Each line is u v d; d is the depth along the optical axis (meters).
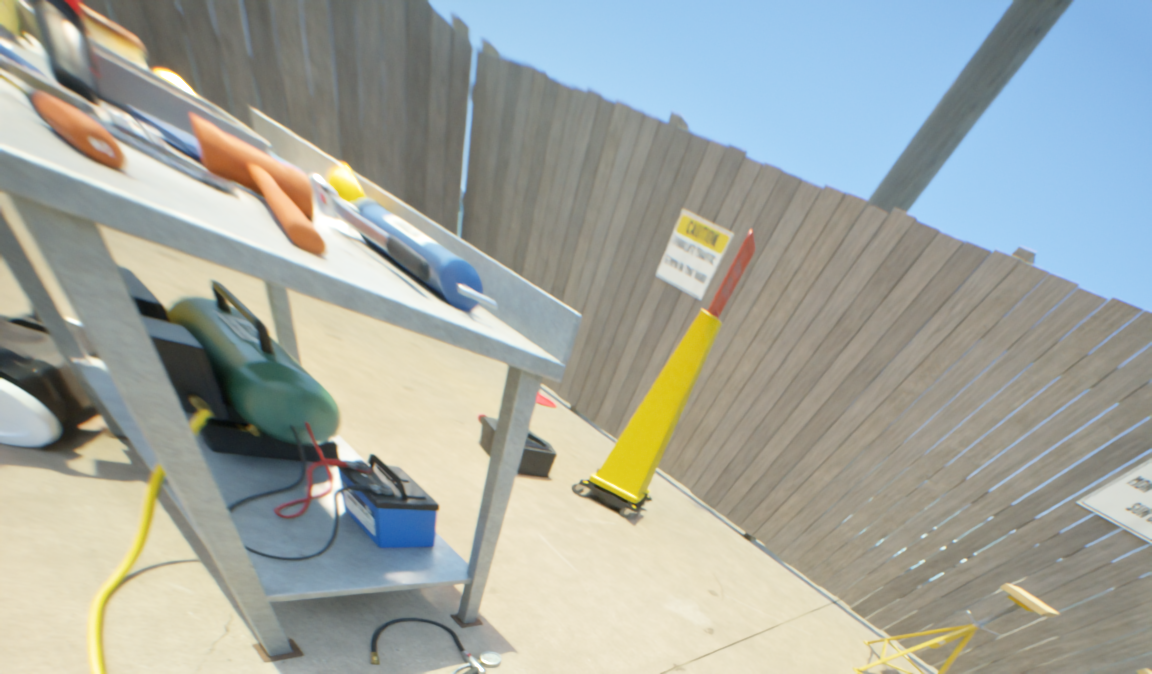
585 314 2.928
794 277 2.081
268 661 0.809
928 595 2.313
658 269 2.471
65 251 0.305
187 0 2.043
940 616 2.320
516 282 0.565
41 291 0.819
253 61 2.266
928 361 1.900
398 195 2.983
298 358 1.123
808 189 1.908
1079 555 1.860
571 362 3.186
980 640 2.248
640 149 2.270
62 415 0.954
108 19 1.988
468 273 0.501
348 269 0.420
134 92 0.511
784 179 1.946
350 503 0.890
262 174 0.455
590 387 3.174
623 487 2.086
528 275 3.092
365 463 0.832
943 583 2.242
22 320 0.953
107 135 0.305
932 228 1.718
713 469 2.816
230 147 0.455
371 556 0.869
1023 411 1.776
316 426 0.912
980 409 1.858
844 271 1.951
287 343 1.083
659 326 2.626
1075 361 1.629
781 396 2.363
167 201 0.319
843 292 1.986
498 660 1.054
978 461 1.938
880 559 2.390
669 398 1.750
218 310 0.872
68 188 0.276
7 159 0.258
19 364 0.866
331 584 0.769
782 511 2.637
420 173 2.946
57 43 0.416
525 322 0.585
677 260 2.385
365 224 0.507
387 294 0.414
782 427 2.421
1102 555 1.814
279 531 0.808
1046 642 2.069
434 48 2.530
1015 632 2.133
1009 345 1.721
